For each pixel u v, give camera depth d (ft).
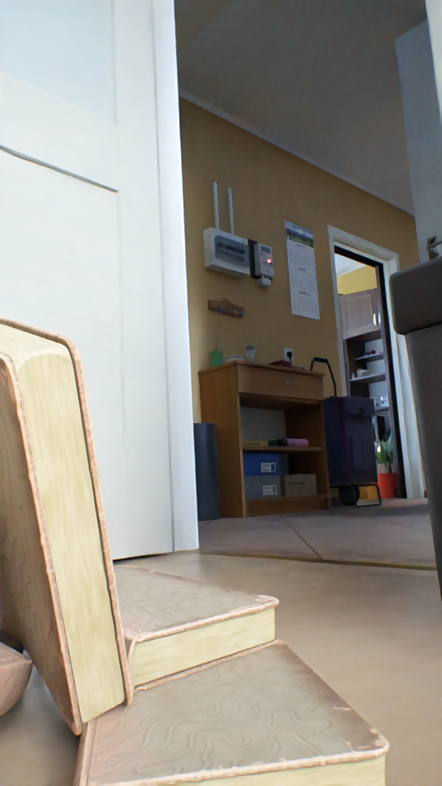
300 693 1.007
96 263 4.336
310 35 10.195
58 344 0.810
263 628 1.301
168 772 0.746
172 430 4.677
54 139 4.187
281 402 10.921
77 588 0.877
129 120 4.724
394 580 2.697
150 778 0.733
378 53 10.708
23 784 0.939
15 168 3.981
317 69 11.036
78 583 0.877
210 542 5.243
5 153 3.945
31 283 3.935
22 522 0.882
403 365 15.614
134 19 4.939
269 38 10.214
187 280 10.814
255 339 11.790
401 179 15.215
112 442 4.196
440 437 2.026
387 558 3.491
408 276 2.130
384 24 10.038
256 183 12.575
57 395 0.799
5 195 3.898
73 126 4.323
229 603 1.302
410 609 2.069
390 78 11.388
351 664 1.473
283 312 12.504
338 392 13.360
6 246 3.847
